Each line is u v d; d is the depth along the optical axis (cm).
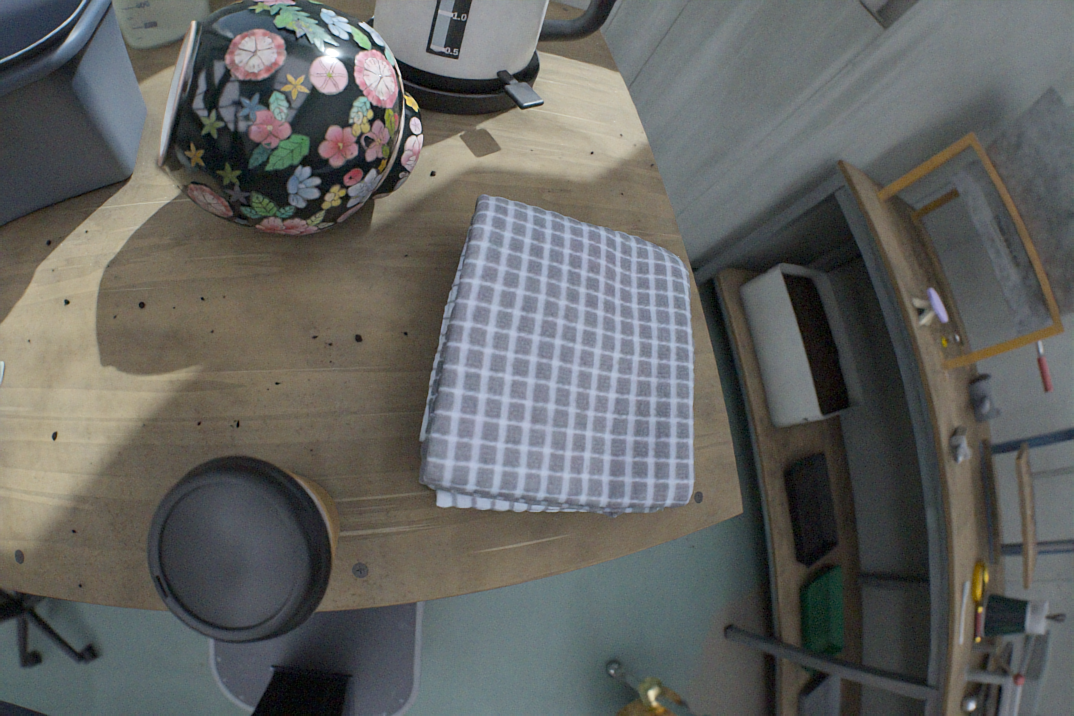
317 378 21.4
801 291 127.4
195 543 8.9
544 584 104.3
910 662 88.3
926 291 77.2
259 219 16.8
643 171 36.7
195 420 18.0
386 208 26.2
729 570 125.5
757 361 127.7
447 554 20.8
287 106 13.1
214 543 9.2
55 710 37.0
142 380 17.3
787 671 94.4
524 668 93.8
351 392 21.8
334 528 13.8
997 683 35.8
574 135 35.0
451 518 21.5
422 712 80.6
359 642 64.6
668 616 112.6
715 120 71.5
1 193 12.3
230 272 21.1
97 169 16.8
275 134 13.4
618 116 38.6
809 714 91.0
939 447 58.5
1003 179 50.2
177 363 18.4
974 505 60.6
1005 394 75.9
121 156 17.6
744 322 131.2
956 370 73.4
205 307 19.9
